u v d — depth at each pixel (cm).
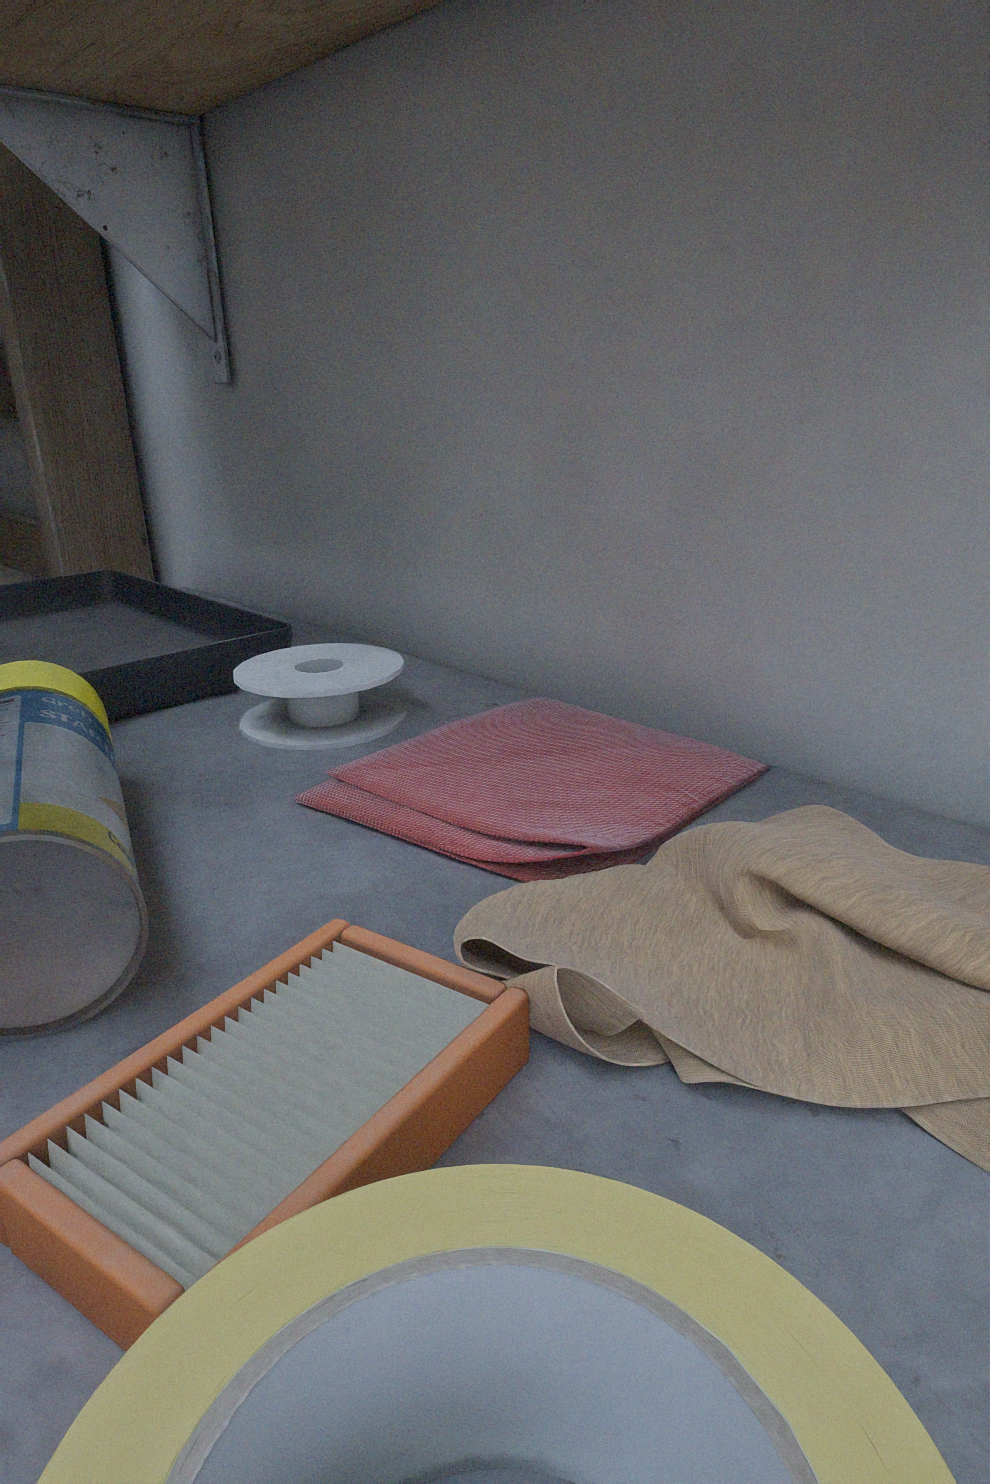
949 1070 23.8
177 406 81.9
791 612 42.9
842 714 42.4
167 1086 22.7
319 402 66.0
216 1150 20.3
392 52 51.8
